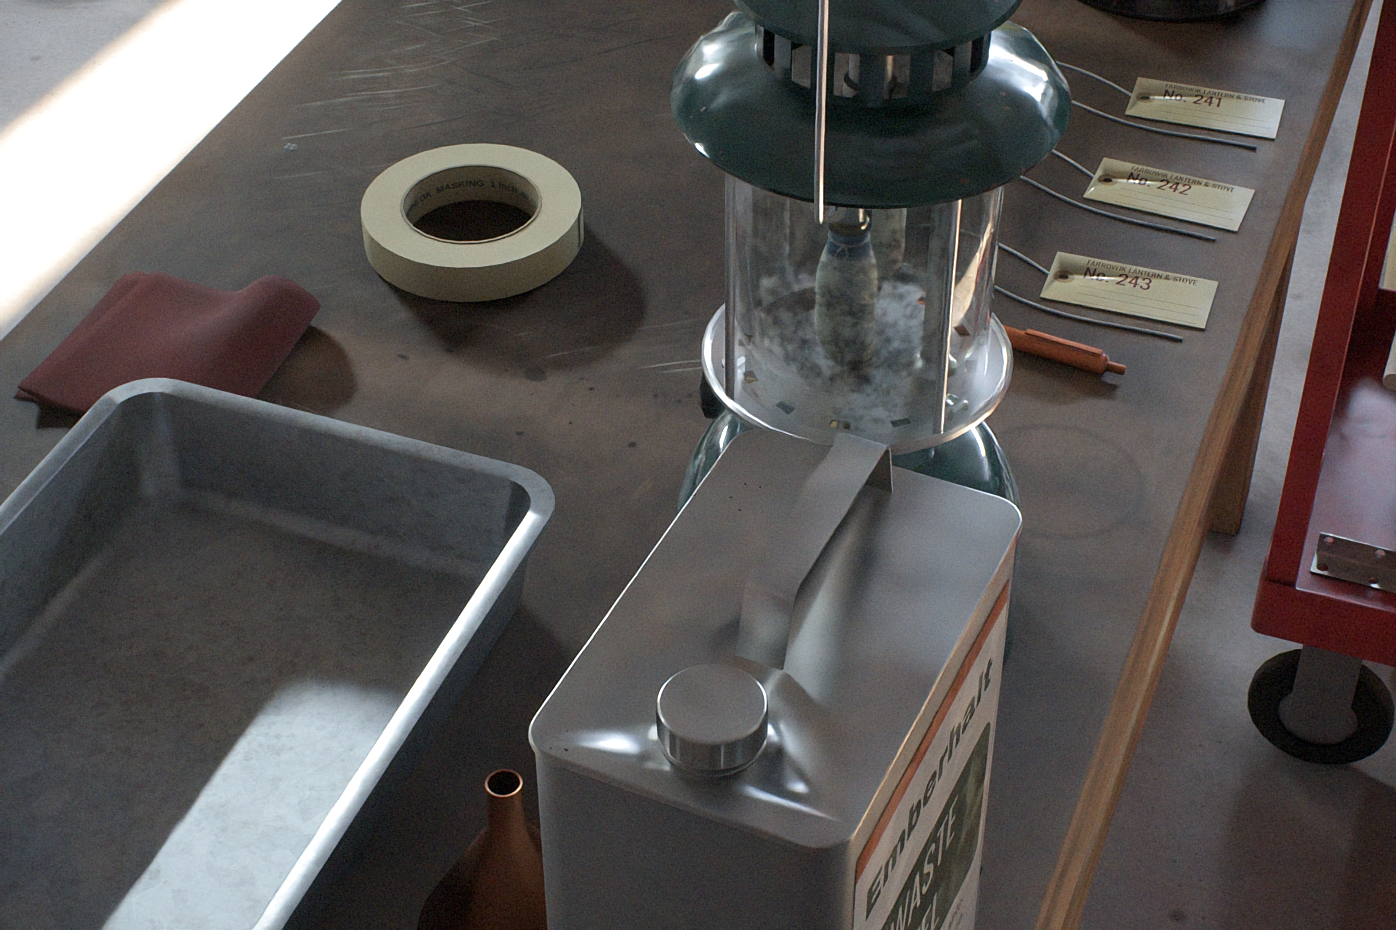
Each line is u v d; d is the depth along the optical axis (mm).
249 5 3147
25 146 2886
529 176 1347
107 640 1092
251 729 1049
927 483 806
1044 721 1056
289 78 1476
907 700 728
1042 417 1220
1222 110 1442
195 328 1251
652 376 1247
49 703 1061
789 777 704
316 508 1144
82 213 2777
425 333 1276
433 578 1123
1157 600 1188
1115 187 1379
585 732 718
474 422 1218
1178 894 1999
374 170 1397
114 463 1137
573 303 1296
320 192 1379
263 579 1123
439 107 1450
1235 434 2030
